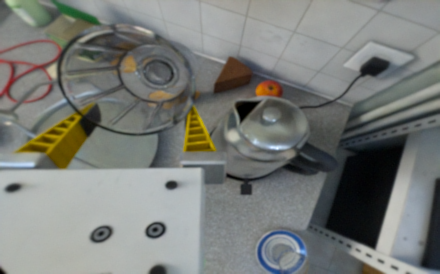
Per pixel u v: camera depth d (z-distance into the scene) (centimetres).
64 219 9.2
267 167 33.1
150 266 7.9
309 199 53.7
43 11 59.6
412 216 47.5
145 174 11.5
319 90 60.1
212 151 14.3
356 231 69.1
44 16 60.5
